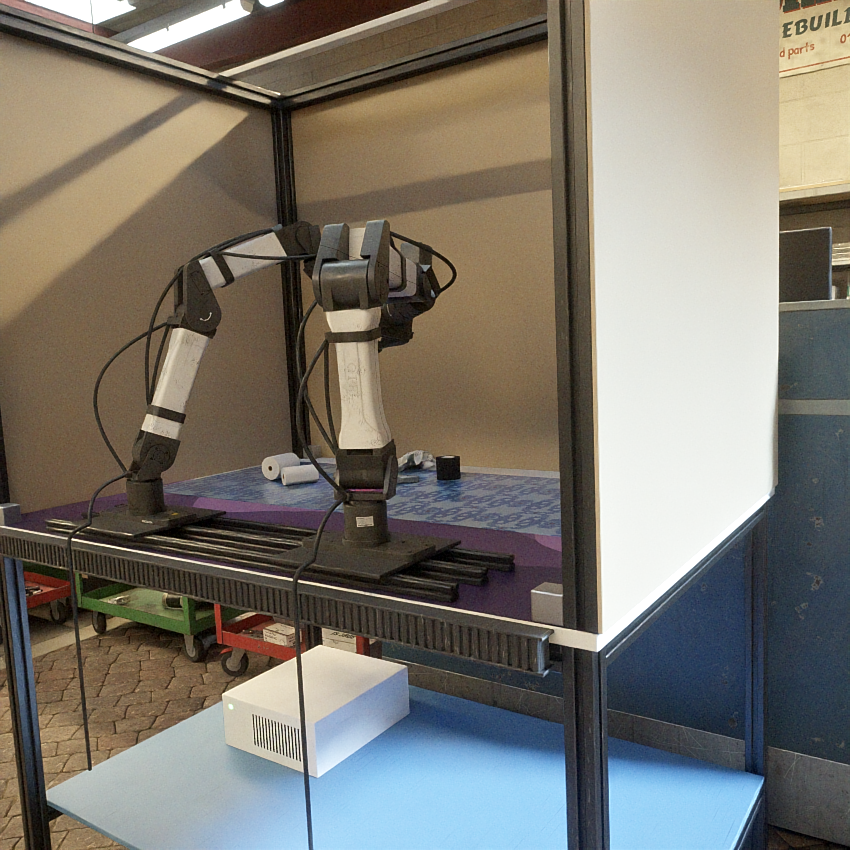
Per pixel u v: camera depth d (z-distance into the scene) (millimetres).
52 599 3355
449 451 2033
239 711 1815
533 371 1870
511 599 962
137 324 1862
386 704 1888
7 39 1597
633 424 894
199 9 3870
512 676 2074
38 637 3295
